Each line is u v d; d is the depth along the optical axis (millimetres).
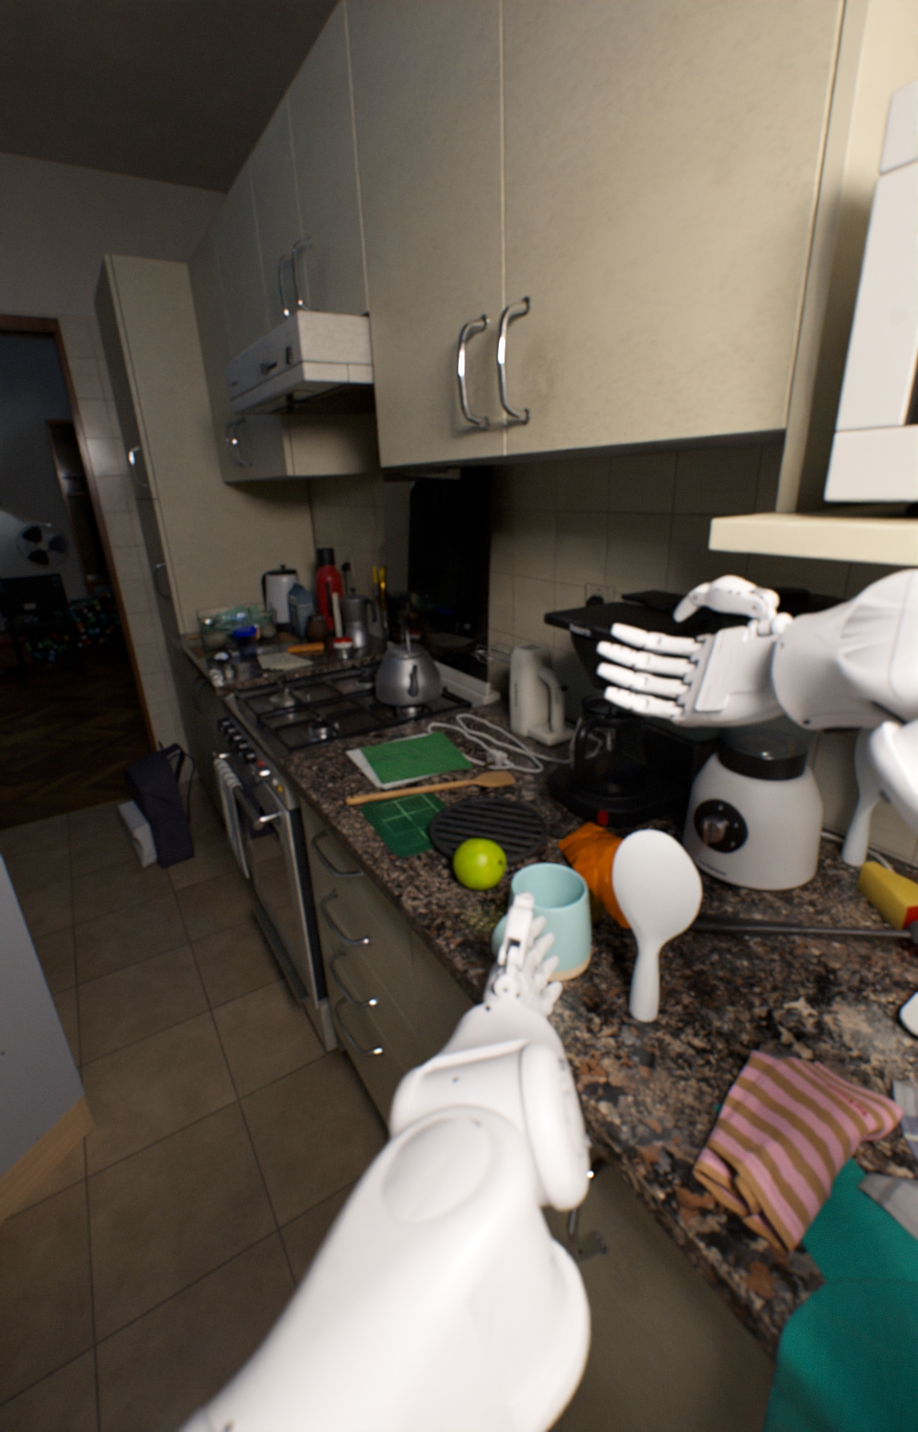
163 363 2110
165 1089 1541
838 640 360
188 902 2239
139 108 1979
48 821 2843
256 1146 1398
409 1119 339
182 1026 1720
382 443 1168
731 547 506
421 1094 349
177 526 2273
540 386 778
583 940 659
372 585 2165
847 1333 383
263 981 1865
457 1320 230
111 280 1976
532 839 929
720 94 521
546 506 1311
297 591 2207
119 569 2751
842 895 779
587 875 811
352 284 1133
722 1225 445
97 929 2120
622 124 604
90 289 2429
